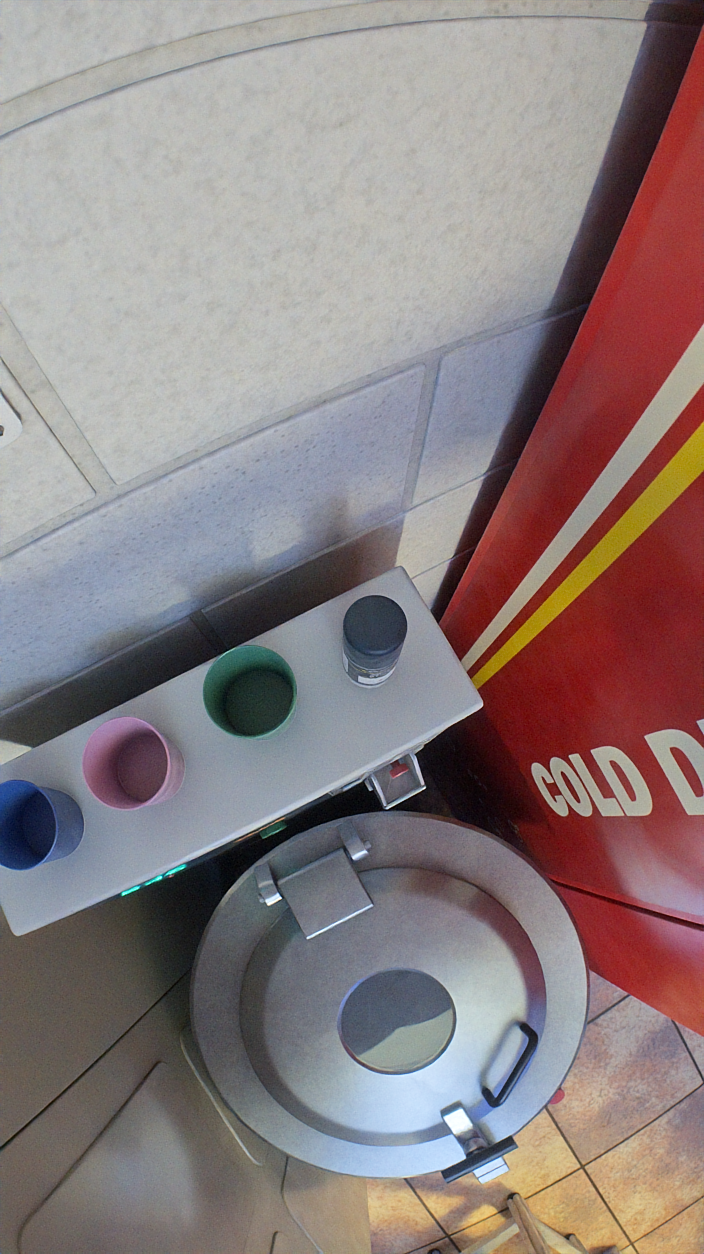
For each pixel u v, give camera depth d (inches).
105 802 14.52
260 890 28.33
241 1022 26.53
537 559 20.07
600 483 14.82
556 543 18.39
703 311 9.19
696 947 20.11
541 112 8.01
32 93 4.81
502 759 35.01
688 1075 51.79
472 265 11.10
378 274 10.24
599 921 30.72
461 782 49.54
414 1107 24.38
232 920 29.10
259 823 16.47
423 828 30.75
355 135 7.30
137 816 16.43
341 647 18.09
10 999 18.40
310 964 26.98
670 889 20.57
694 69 6.31
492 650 28.33
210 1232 17.90
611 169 9.89
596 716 20.99
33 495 10.84
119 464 11.46
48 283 7.18
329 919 27.56
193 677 17.77
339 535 19.98
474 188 9.18
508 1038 25.63
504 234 10.61
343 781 16.88
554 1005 27.41
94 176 6.13
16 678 17.02
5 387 8.31
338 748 17.13
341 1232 28.12
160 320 8.86
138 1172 17.46
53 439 9.90
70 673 18.76
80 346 8.46
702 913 18.69
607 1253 42.81
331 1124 24.28
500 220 10.20
